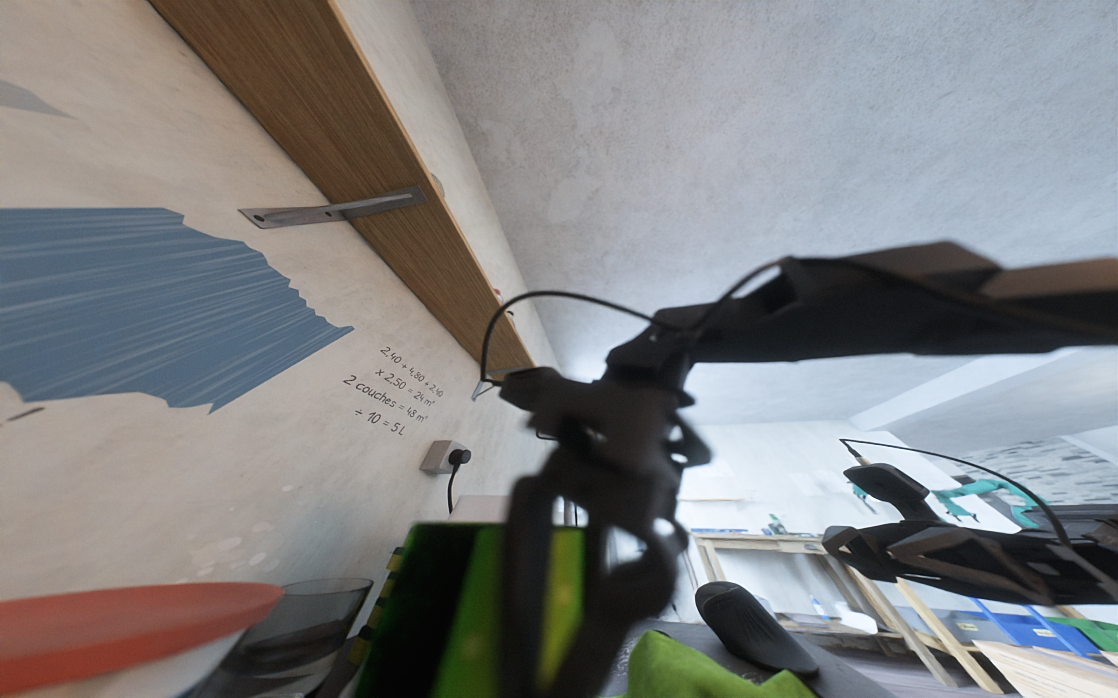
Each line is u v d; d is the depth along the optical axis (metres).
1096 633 1.455
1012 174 0.981
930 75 0.771
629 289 1.503
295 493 0.260
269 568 0.232
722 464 3.040
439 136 0.721
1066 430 3.431
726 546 2.051
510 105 0.845
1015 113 0.838
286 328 0.277
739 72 0.774
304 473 0.271
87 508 0.157
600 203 1.100
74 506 0.154
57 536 0.148
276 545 0.240
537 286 1.498
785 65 0.760
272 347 0.262
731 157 0.953
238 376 0.233
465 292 0.491
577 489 0.066
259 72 0.251
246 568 0.218
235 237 0.248
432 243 0.404
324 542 0.278
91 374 0.166
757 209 1.108
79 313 0.165
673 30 0.710
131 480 0.173
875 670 1.510
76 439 0.158
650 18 0.694
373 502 0.342
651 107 0.843
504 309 0.159
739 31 0.710
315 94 0.264
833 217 1.131
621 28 0.709
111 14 0.198
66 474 0.153
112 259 0.180
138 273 0.190
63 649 0.075
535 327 1.574
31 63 0.164
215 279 0.229
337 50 0.239
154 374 0.189
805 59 0.750
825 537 0.232
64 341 0.159
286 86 0.259
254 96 0.266
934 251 0.085
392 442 0.388
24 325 0.148
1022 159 0.941
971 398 2.227
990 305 0.071
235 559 0.213
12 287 0.147
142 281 0.191
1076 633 1.467
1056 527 0.209
